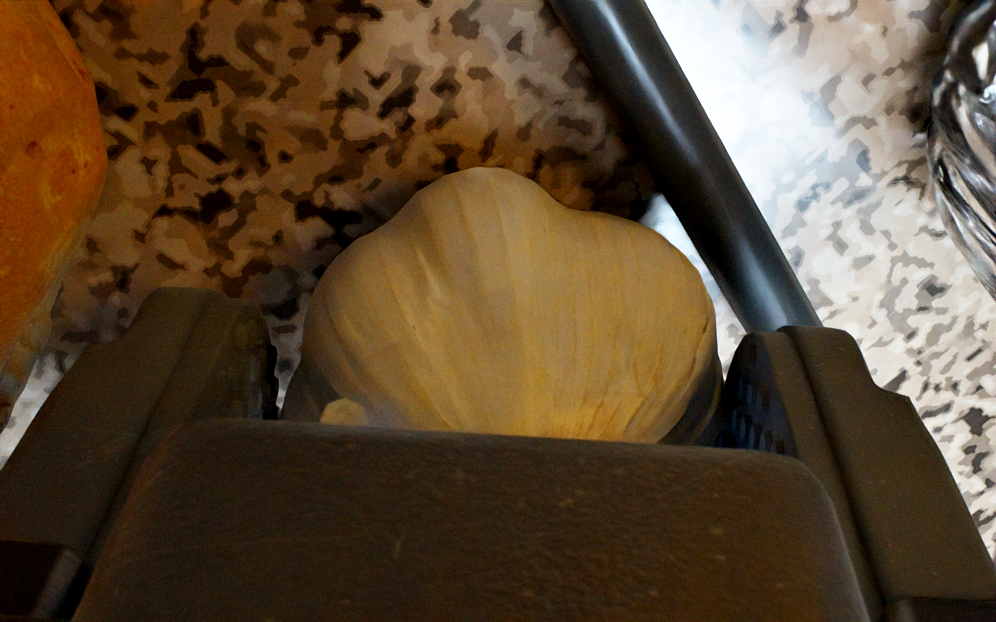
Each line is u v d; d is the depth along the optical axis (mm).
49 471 93
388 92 133
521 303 114
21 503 90
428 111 135
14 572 82
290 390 128
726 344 164
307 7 126
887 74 145
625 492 50
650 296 120
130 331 112
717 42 138
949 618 83
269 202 138
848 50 142
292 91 131
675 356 119
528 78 135
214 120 131
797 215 154
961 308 169
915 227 159
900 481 98
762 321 146
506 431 113
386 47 130
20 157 106
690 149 128
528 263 115
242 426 53
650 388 116
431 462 51
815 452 102
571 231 122
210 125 131
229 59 127
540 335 114
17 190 106
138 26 123
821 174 151
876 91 146
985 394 181
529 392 113
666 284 121
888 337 170
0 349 113
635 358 117
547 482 51
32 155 107
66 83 109
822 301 163
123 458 95
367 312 115
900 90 146
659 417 118
